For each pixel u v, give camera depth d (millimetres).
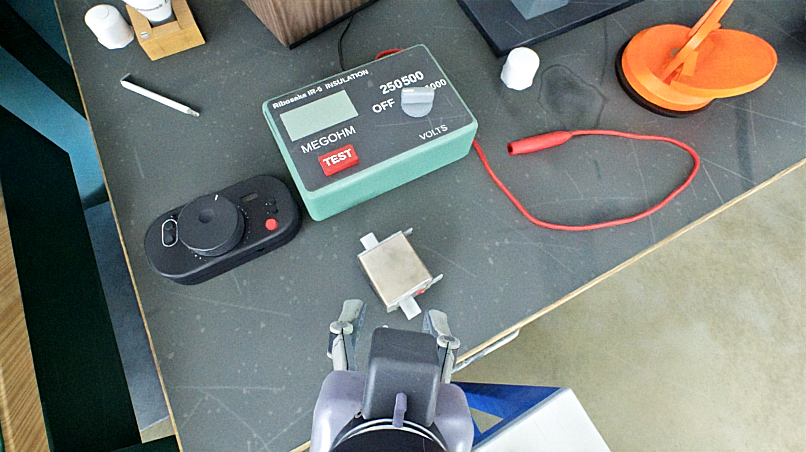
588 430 313
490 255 363
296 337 329
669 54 424
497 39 444
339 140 337
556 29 454
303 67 432
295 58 436
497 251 365
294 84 423
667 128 424
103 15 407
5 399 263
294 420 306
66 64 667
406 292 318
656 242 375
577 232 375
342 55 430
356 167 328
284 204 339
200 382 313
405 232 346
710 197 395
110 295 919
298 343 327
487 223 374
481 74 440
